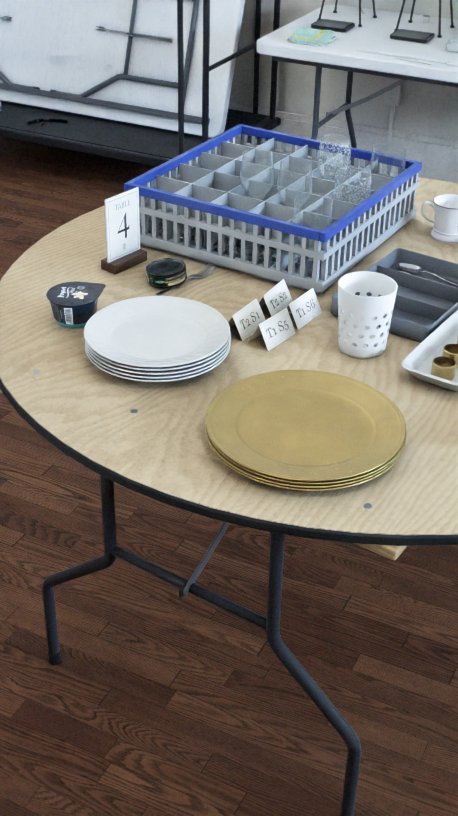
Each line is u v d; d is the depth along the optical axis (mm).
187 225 2340
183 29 4663
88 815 2062
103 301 2215
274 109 4965
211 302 2218
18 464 3022
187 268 2352
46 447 3094
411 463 1751
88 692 2322
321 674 2377
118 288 2266
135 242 2362
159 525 2805
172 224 2395
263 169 2522
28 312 2169
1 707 2283
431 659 2419
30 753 2183
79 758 2175
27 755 2179
